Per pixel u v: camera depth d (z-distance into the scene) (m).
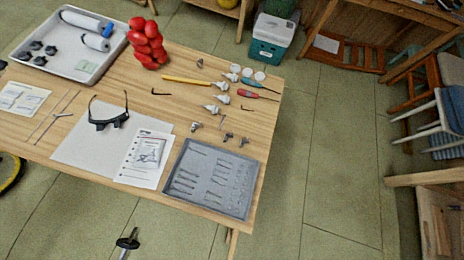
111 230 1.151
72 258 1.077
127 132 0.666
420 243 1.319
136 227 1.106
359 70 1.905
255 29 1.569
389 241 1.303
